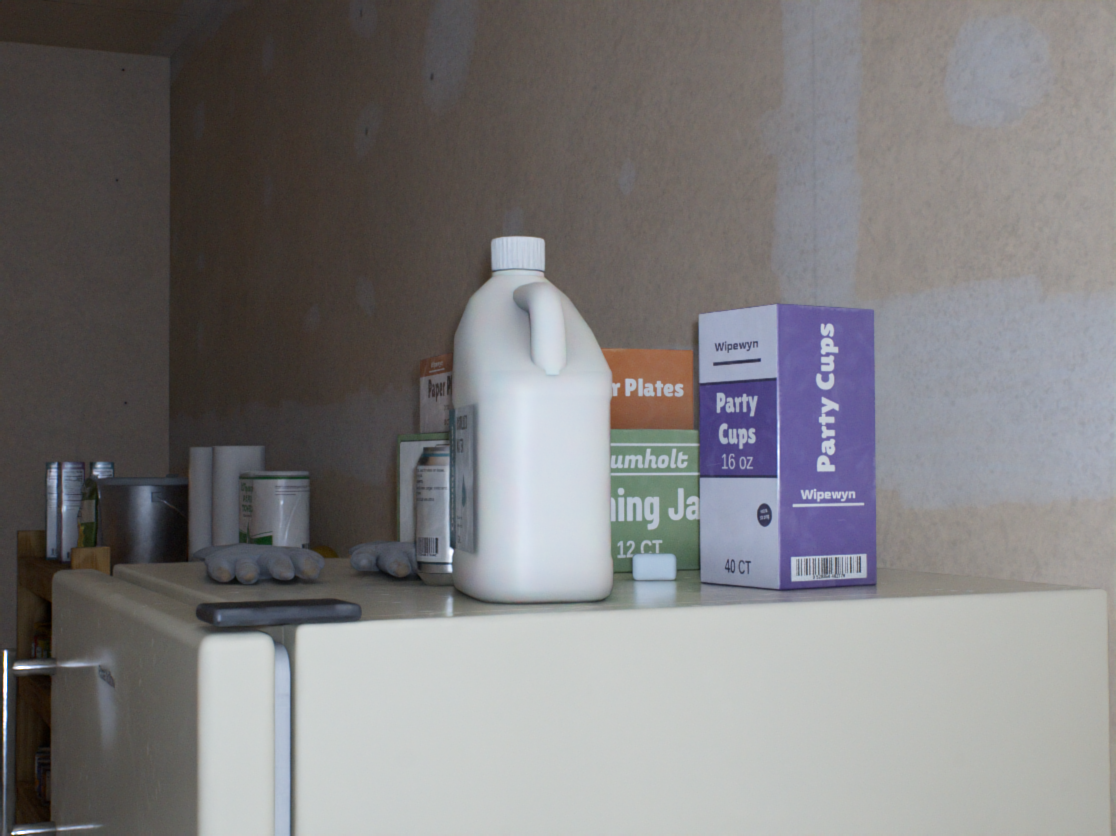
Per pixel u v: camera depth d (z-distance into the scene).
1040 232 1.542
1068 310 1.507
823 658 1.273
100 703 1.455
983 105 1.620
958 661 1.324
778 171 1.965
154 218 5.352
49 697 4.373
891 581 1.486
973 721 1.329
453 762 1.148
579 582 1.263
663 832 1.212
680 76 2.191
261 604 1.121
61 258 5.229
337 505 3.613
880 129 1.776
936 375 1.684
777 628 1.257
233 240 4.542
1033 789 1.351
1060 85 1.519
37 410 5.186
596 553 1.271
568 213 2.514
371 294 3.405
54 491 4.921
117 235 5.302
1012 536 1.574
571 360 1.281
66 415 5.221
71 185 5.249
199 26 4.976
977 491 1.622
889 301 1.759
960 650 1.326
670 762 1.216
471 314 1.358
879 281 1.776
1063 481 1.511
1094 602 1.383
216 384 4.719
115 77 5.315
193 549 3.889
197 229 4.975
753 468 1.415
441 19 3.036
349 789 1.117
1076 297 1.497
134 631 1.304
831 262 1.860
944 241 1.674
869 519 1.439
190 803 1.105
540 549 1.259
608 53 2.391
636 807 1.204
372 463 3.388
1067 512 1.506
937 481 1.680
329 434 3.674
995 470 1.598
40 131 5.215
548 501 1.261
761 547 1.404
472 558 1.290
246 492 3.527
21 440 5.164
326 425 3.697
